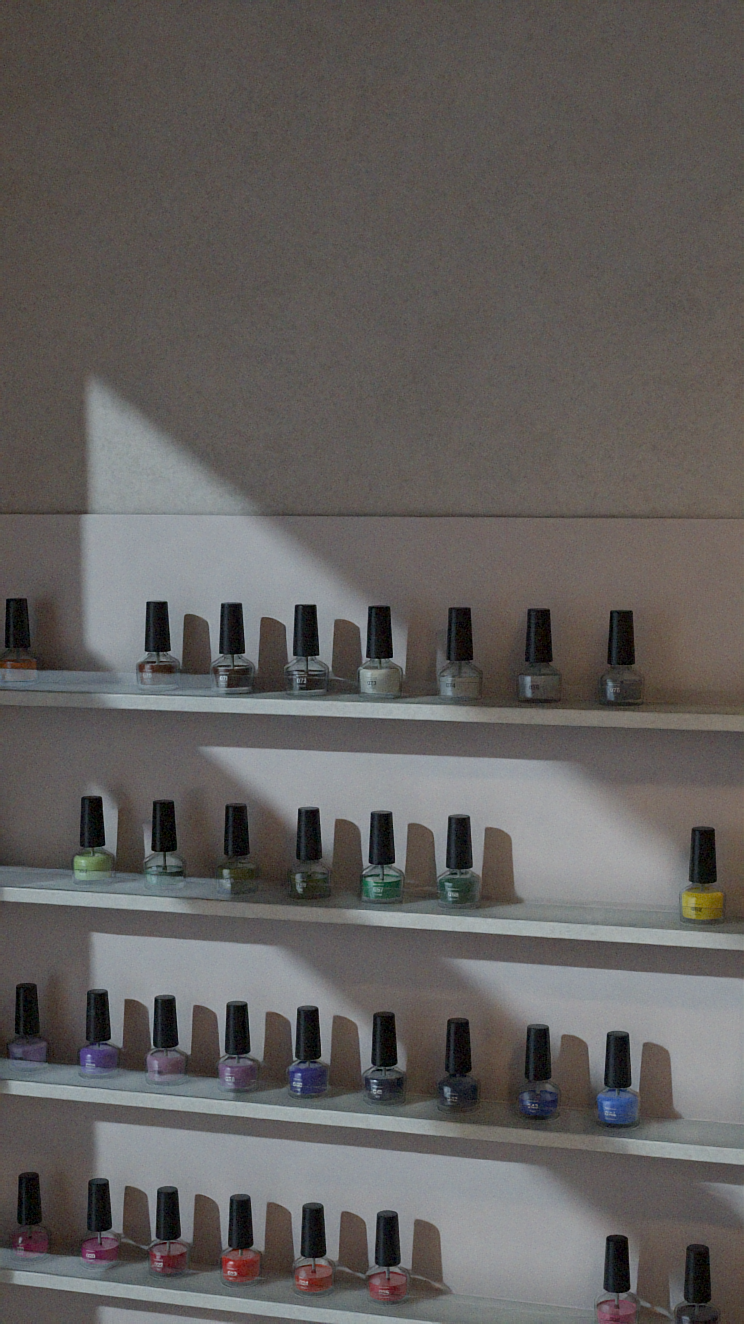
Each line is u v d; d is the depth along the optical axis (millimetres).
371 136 1582
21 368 1685
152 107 1631
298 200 1604
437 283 1578
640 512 1549
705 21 1502
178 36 1620
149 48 1628
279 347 1619
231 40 1608
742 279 1511
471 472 1584
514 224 1556
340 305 1602
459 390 1580
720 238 1513
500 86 1550
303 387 1616
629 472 1548
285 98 1599
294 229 1607
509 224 1557
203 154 1623
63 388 1676
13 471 1695
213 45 1612
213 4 1609
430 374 1586
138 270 1648
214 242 1627
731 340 1517
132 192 1643
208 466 1646
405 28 1567
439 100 1564
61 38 1648
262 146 1608
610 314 1542
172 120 1628
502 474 1577
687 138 1513
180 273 1637
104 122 1644
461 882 1570
